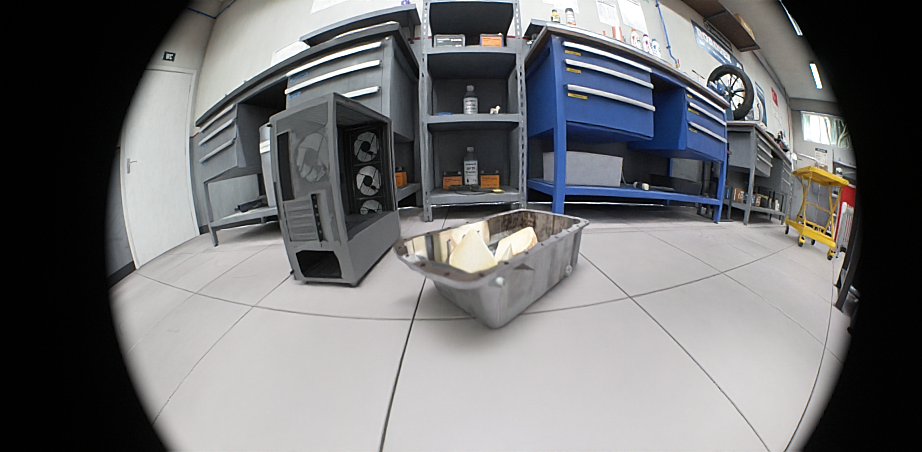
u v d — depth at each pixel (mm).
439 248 450
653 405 178
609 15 1035
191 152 900
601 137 1050
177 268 434
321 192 395
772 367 116
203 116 473
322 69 615
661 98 934
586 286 473
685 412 149
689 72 1187
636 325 328
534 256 361
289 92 603
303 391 198
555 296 445
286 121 332
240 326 274
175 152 646
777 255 474
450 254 467
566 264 482
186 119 669
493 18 894
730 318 269
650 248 670
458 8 782
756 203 1075
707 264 513
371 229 564
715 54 1051
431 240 434
